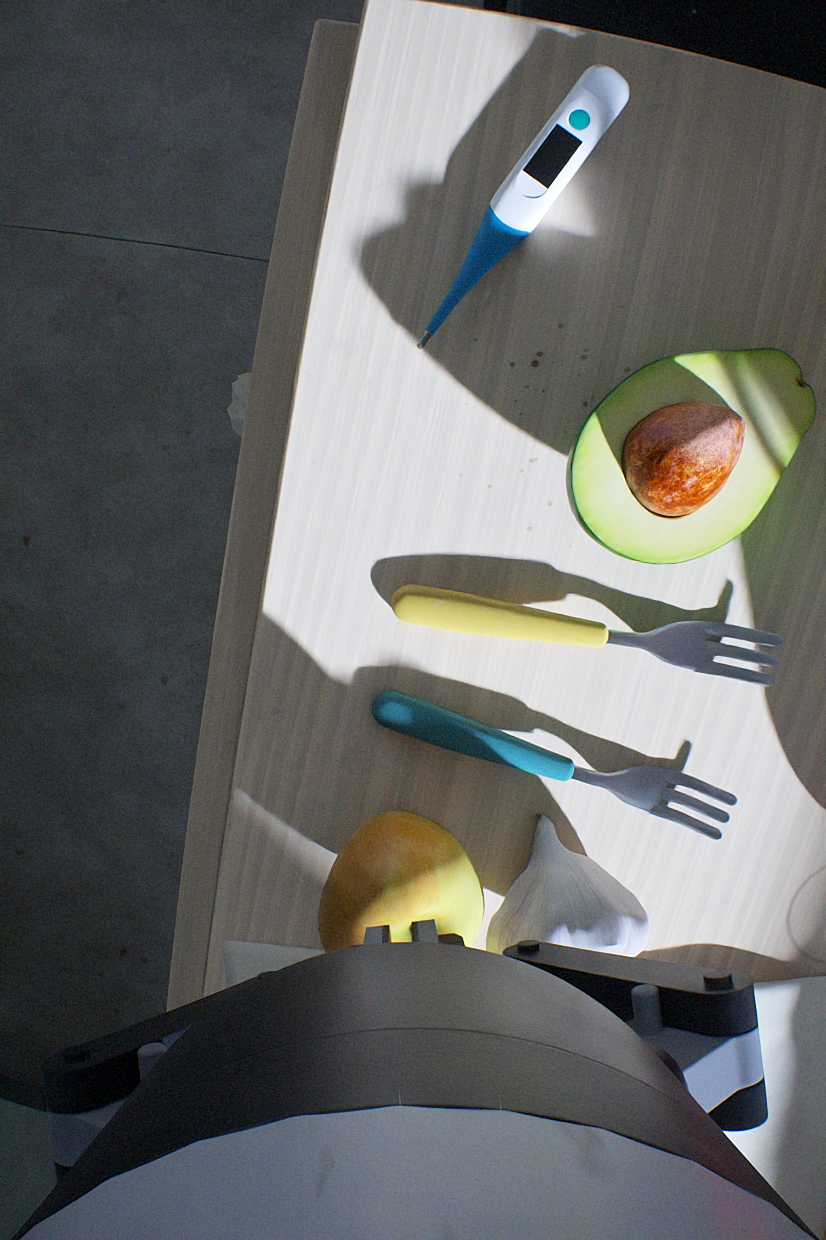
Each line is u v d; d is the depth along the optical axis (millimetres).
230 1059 57
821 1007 340
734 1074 114
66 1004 1232
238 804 337
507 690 319
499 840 333
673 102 270
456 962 76
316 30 295
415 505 306
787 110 268
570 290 287
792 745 318
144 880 1173
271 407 327
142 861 1166
